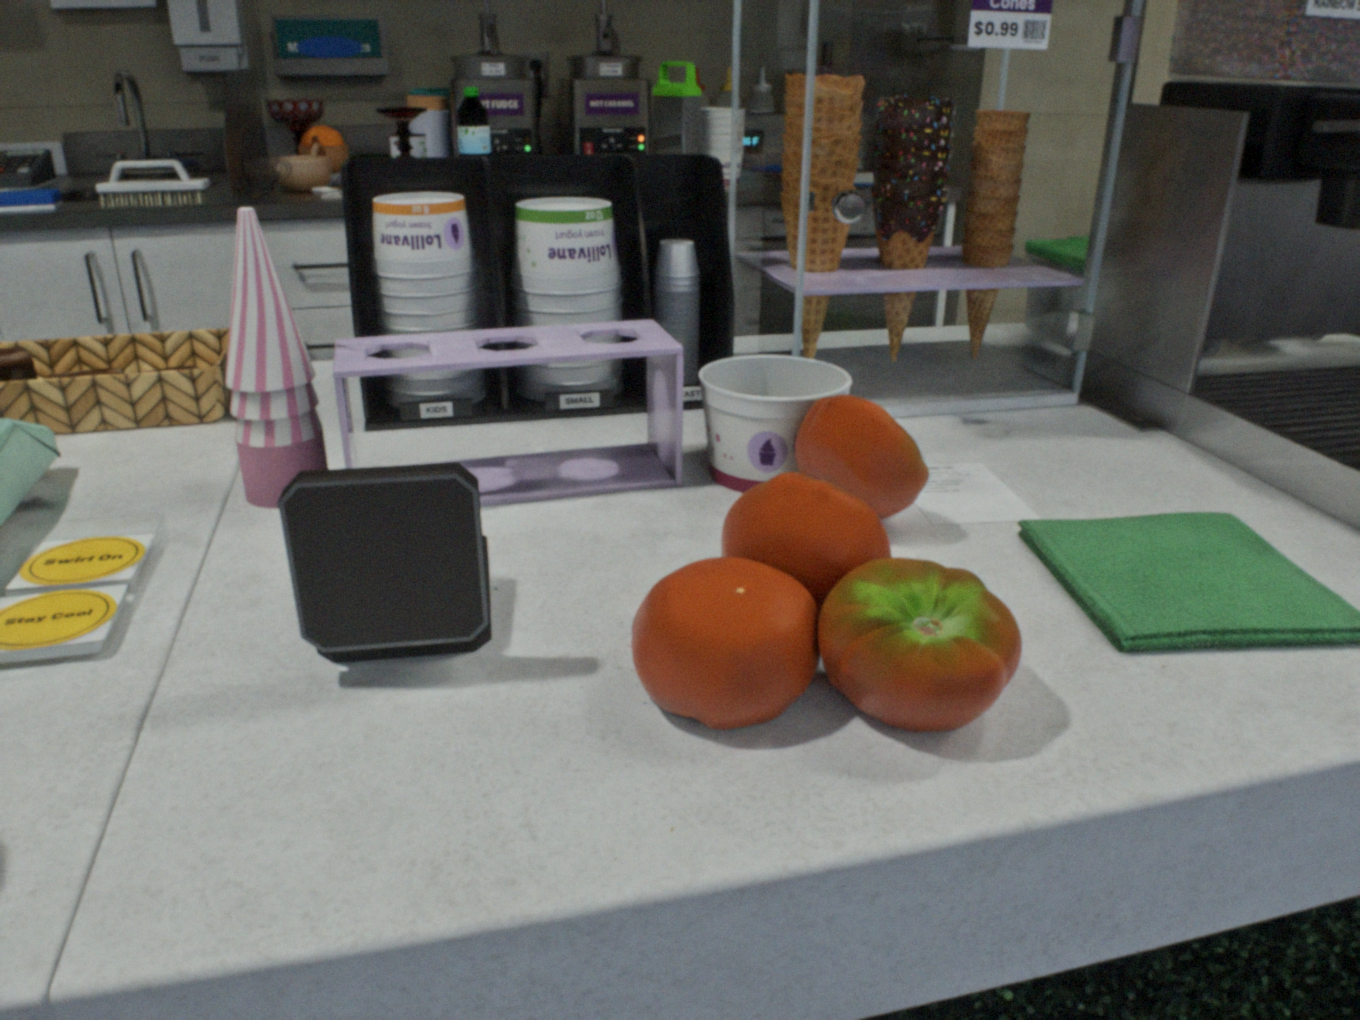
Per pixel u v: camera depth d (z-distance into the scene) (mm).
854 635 464
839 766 459
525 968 385
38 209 1869
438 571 498
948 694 448
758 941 411
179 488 743
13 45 2329
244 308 665
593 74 2352
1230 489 764
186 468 779
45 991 340
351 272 826
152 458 798
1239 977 632
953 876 425
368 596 497
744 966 415
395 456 806
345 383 703
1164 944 485
